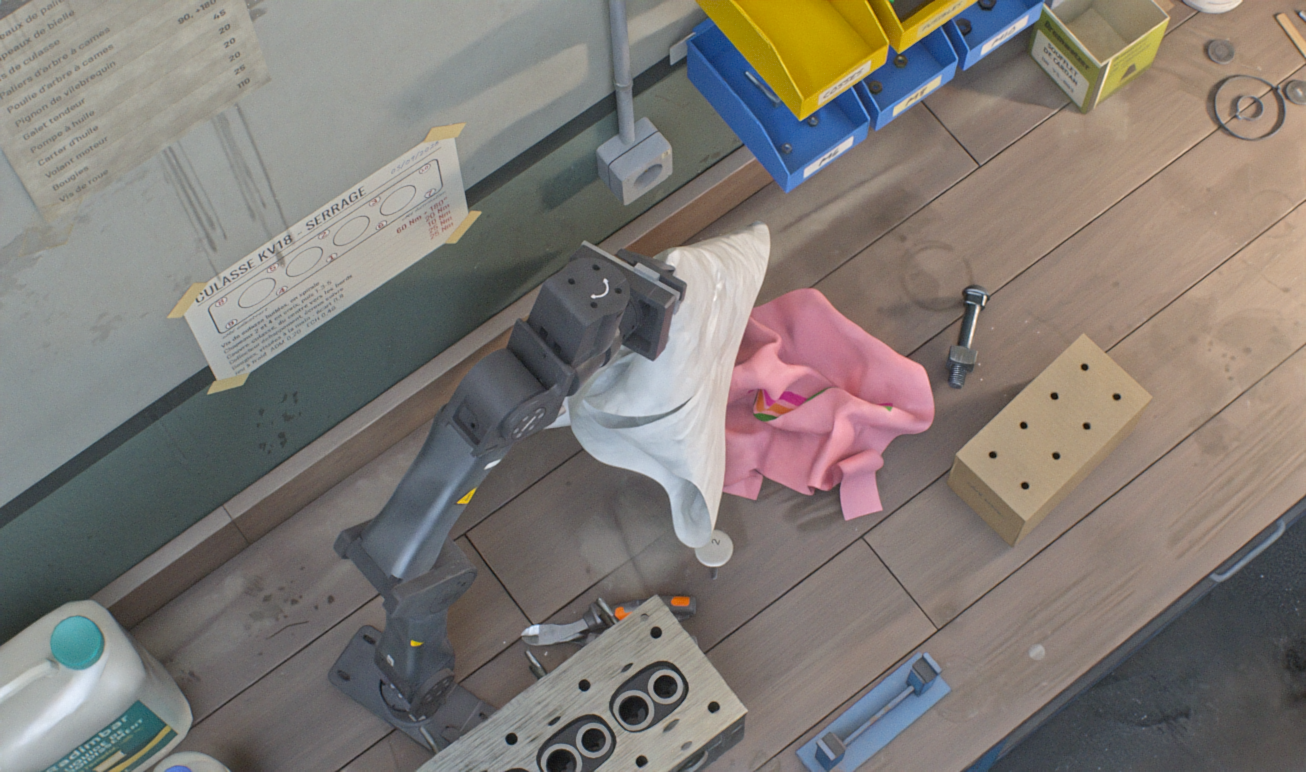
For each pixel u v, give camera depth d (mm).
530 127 2020
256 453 2202
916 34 1971
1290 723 3119
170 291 1818
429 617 1973
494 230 2150
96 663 1995
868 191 2468
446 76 1836
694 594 2294
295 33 1627
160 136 1614
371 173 1887
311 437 2262
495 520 2326
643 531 2320
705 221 2441
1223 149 2485
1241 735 3114
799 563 2305
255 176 1759
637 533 2320
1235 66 2526
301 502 2321
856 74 1953
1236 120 2499
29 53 1425
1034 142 2490
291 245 1893
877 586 2295
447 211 2044
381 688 2198
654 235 2373
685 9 2033
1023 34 2544
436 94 1850
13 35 1398
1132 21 2492
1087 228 2449
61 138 1529
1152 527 2316
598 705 2036
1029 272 2429
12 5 1373
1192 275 2426
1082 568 2300
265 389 2095
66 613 2022
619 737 2024
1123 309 2411
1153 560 2302
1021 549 2309
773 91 2123
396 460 2353
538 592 2296
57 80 1471
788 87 1928
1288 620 3177
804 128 2109
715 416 2119
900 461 2347
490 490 2339
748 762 2227
